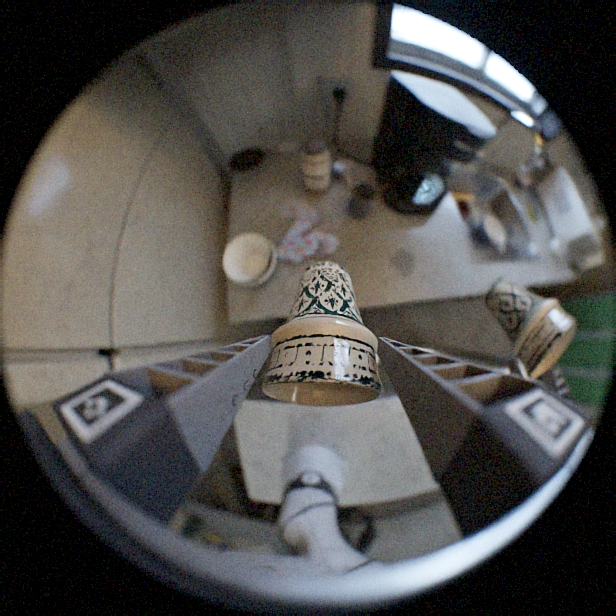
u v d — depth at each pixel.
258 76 0.239
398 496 0.344
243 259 0.457
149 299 0.276
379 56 0.168
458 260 0.426
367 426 0.389
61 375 0.084
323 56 0.191
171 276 0.343
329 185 0.487
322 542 0.126
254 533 0.513
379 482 0.361
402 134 0.305
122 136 0.137
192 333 0.401
